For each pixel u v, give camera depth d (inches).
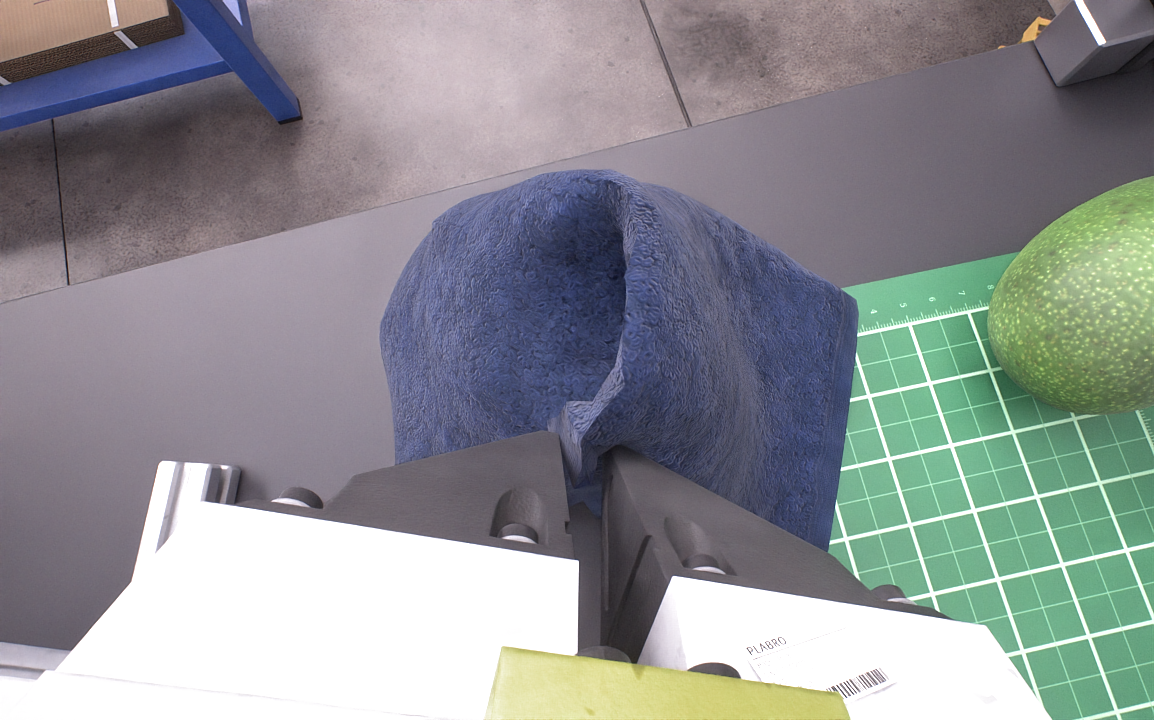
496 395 6.62
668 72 49.86
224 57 41.33
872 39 49.99
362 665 2.05
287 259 10.04
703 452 5.95
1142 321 6.91
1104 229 7.37
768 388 8.83
